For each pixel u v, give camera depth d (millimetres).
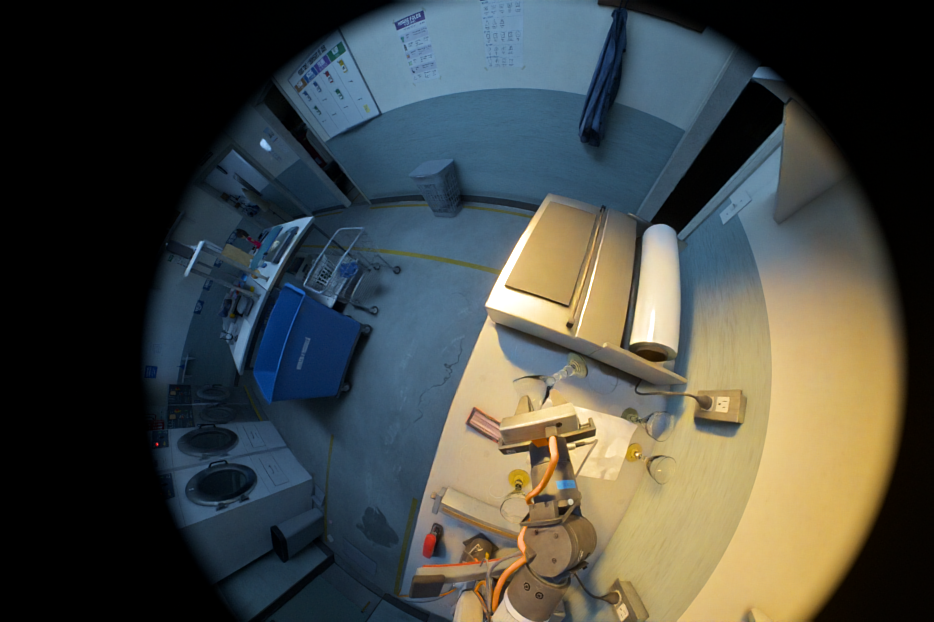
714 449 243
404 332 1434
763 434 152
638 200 1062
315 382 916
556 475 172
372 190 1543
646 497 365
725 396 235
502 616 84
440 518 403
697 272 422
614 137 655
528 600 87
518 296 389
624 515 401
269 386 639
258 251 702
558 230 414
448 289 1490
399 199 1740
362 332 1339
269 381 671
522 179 1272
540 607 81
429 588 149
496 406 457
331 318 935
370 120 591
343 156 905
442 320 1444
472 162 1155
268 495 599
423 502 411
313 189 1321
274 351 742
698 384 352
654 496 341
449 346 1408
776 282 158
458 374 1373
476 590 202
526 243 407
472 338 1415
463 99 555
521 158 1048
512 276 391
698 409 296
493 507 401
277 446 1077
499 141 911
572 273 390
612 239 402
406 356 1400
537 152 960
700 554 151
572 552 100
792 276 122
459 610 150
